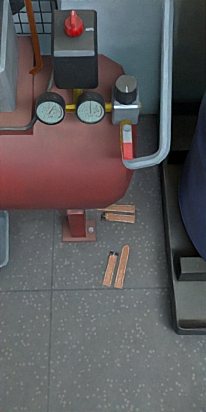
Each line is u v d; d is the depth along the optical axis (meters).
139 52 1.255
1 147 0.987
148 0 1.109
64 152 0.991
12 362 1.203
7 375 1.191
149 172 1.416
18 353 1.211
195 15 1.152
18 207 1.107
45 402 1.166
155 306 1.255
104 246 1.323
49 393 1.174
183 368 1.195
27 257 1.311
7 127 0.934
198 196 1.093
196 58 1.281
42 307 1.256
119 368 1.195
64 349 1.214
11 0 0.958
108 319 1.242
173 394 1.172
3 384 1.183
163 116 0.843
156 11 1.137
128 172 1.063
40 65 0.976
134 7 1.125
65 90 0.995
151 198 1.382
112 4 1.116
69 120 0.982
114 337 1.224
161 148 0.855
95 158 0.996
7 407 1.163
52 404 1.164
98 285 1.278
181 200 1.264
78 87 0.917
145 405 1.162
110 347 1.215
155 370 1.193
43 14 1.139
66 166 1.003
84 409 1.160
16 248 1.322
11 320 1.243
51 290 1.274
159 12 1.140
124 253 1.312
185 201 1.217
